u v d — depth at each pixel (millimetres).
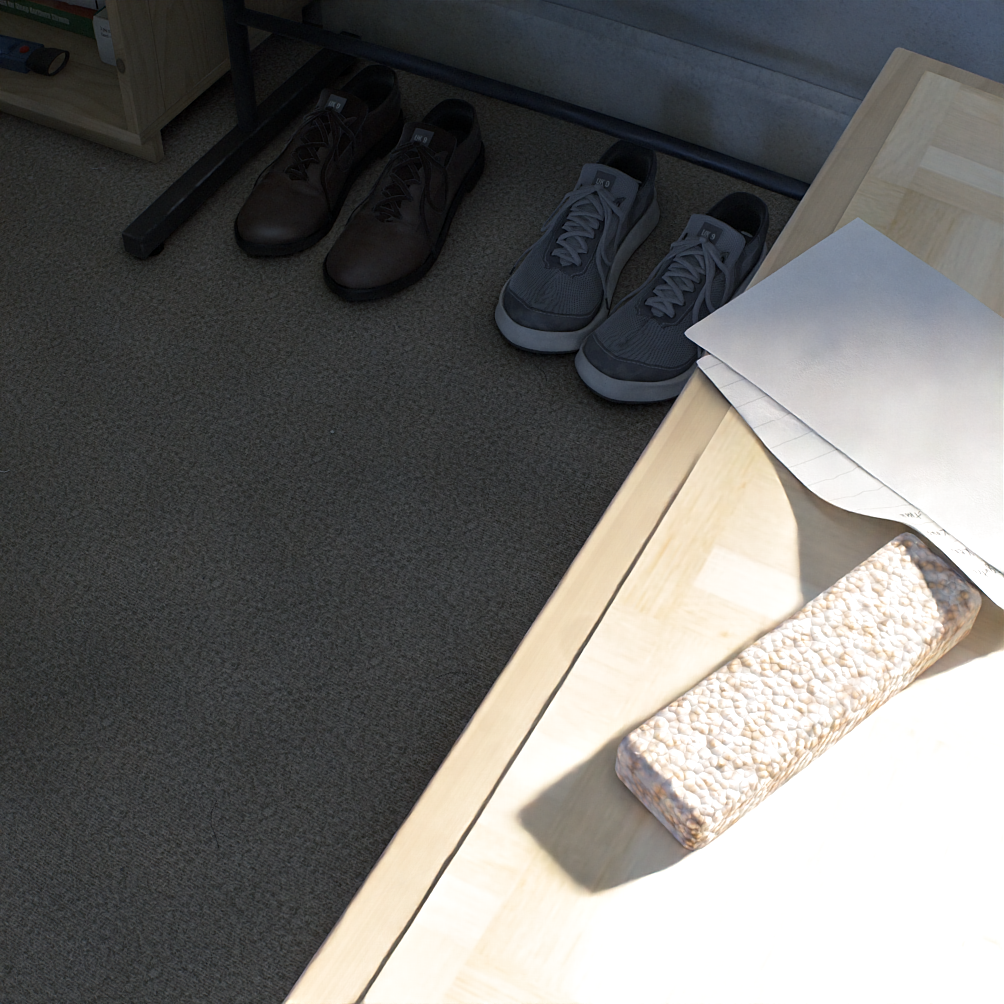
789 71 1637
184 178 1663
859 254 411
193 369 1526
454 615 1333
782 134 1690
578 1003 275
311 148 1648
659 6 1662
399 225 1593
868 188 432
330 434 1469
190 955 1119
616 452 1456
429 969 280
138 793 1212
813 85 1631
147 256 1640
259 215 1609
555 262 1542
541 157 1751
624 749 296
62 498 1415
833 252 412
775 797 304
